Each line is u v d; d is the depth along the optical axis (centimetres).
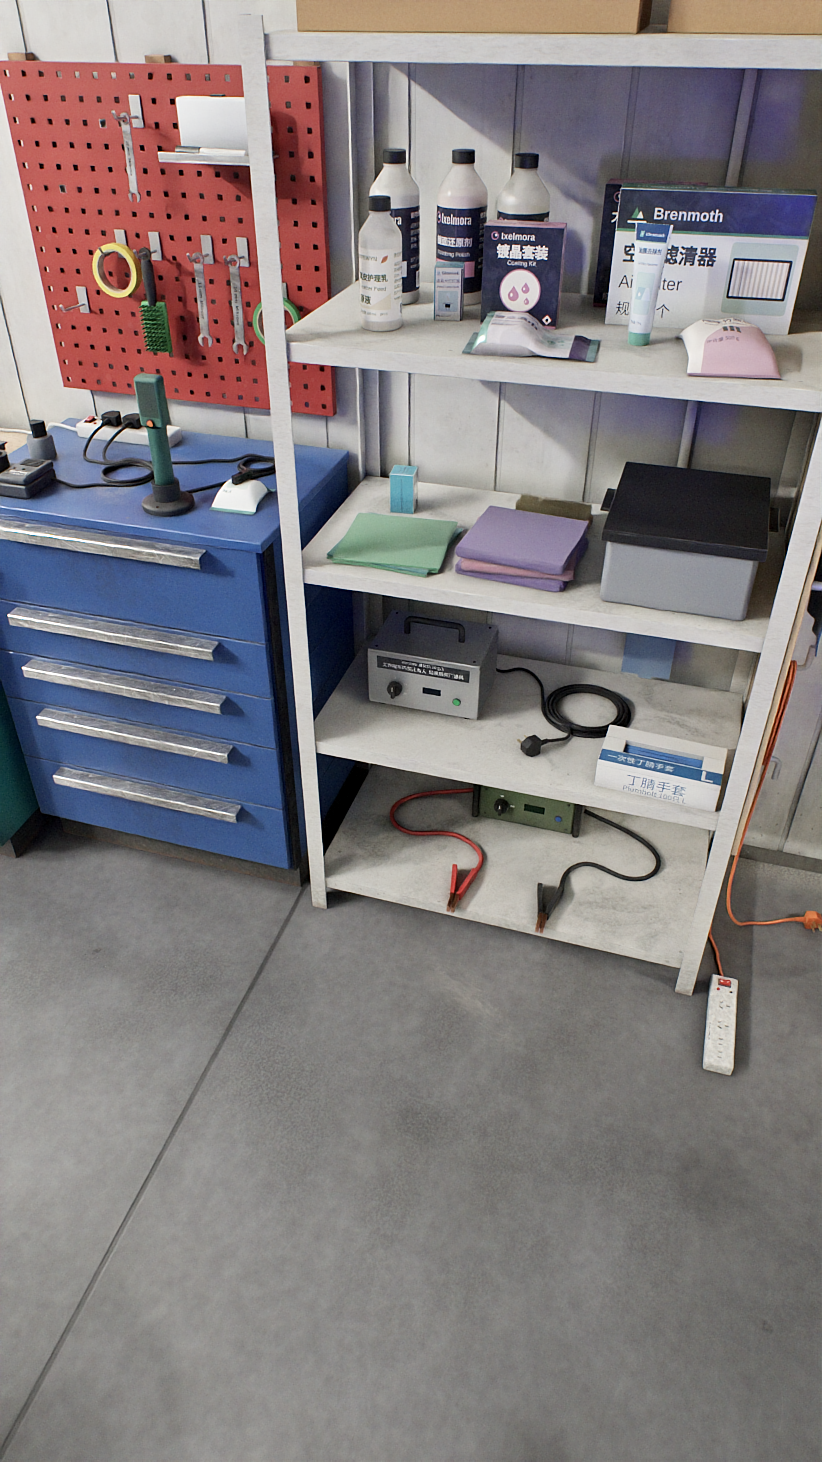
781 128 159.0
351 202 180.0
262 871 240.8
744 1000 212.9
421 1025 208.0
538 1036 205.8
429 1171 182.5
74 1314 163.1
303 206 183.6
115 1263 169.6
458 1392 153.9
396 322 160.6
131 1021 209.0
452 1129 189.2
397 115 174.4
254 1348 158.9
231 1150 185.9
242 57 133.9
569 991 214.9
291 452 166.5
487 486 210.1
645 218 153.6
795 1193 179.0
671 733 206.2
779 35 122.5
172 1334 160.6
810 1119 190.6
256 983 216.9
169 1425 150.5
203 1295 165.4
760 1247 171.4
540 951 223.8
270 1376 155.7
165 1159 184.5
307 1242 172.3
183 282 199.1
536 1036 205.8
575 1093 195.2
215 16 174.0
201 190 187.5
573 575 173.3
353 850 235.7
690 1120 190.5
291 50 132.2
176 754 217.1
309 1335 160.4
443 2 129.7
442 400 202.1
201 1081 197.6
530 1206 177.2
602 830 241.0
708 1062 197.6
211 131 174.9
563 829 238.6
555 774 195.7
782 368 144.9
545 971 219.2
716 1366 156.7
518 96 167.6
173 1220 175.4
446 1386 154.6
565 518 185.0
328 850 235.7
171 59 180.2
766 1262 169.4
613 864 231.7
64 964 221.2
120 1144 186.9
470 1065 200.3
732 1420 150.8
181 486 197.5
